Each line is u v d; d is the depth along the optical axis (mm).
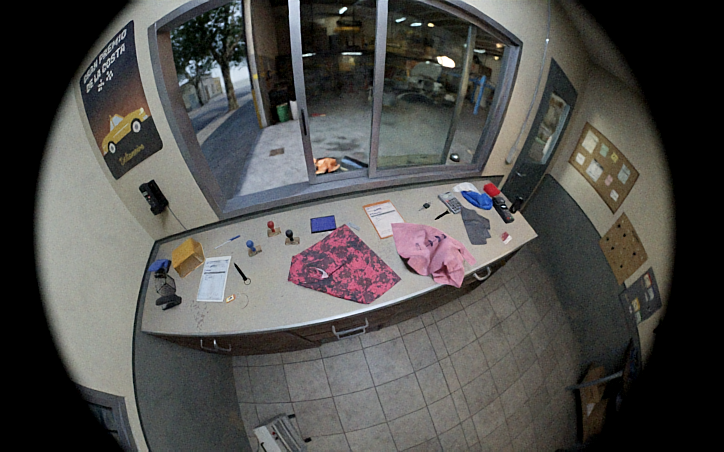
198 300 539
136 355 281
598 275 728
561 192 1211
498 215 865
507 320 1299
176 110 351
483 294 1509
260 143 3634
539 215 1604
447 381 1037
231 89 6586
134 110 223
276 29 5609
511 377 922
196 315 501
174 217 636
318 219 807
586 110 515
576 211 1039
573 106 586
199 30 2523
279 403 925
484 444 536
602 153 517
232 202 786
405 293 607
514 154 892
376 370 1149
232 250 704
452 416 821
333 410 931
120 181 348
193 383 564
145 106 247
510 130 778
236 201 790
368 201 900
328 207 871
